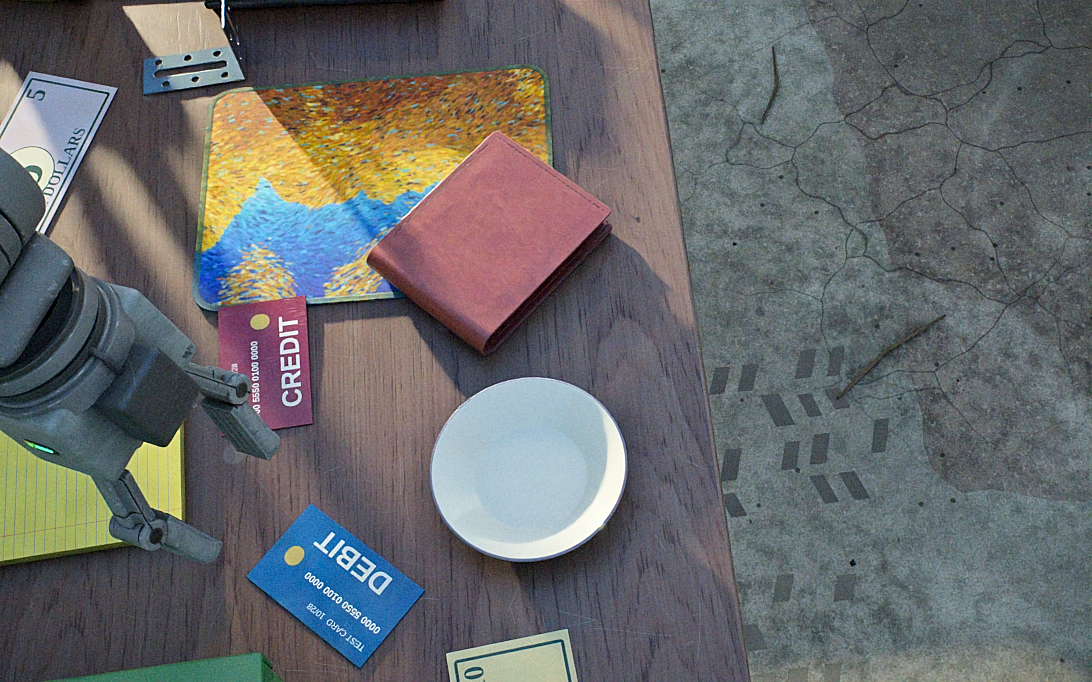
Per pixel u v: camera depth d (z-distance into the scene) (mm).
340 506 839
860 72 1873
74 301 604
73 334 594
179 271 922
